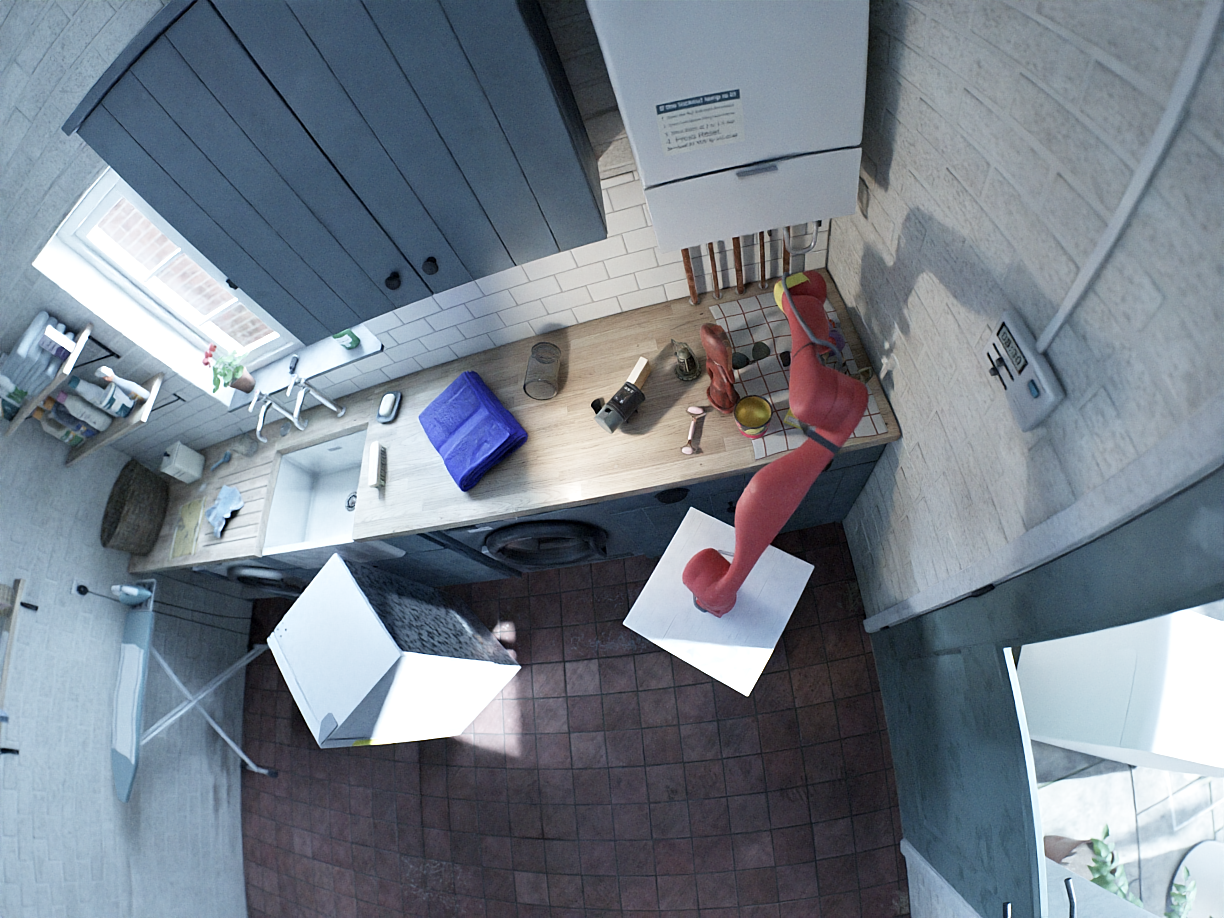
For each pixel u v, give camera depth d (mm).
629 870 1509
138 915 1095
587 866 1551
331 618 1394
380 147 671
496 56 572
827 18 541
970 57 448
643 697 1826
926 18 494
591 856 1568
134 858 1249
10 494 1252
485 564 1903
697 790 1601
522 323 1540
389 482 1500
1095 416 434
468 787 1814
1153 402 334
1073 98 315
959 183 601
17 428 1322
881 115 757
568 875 1547
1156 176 252
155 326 1384
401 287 954
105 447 1810
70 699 1303
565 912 1470
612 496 1280
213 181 639
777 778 1543
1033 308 518
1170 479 311
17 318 1015
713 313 1436
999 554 696
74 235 996
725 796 1564
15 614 1095
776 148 759
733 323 1400
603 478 1293
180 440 1885
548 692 1933
